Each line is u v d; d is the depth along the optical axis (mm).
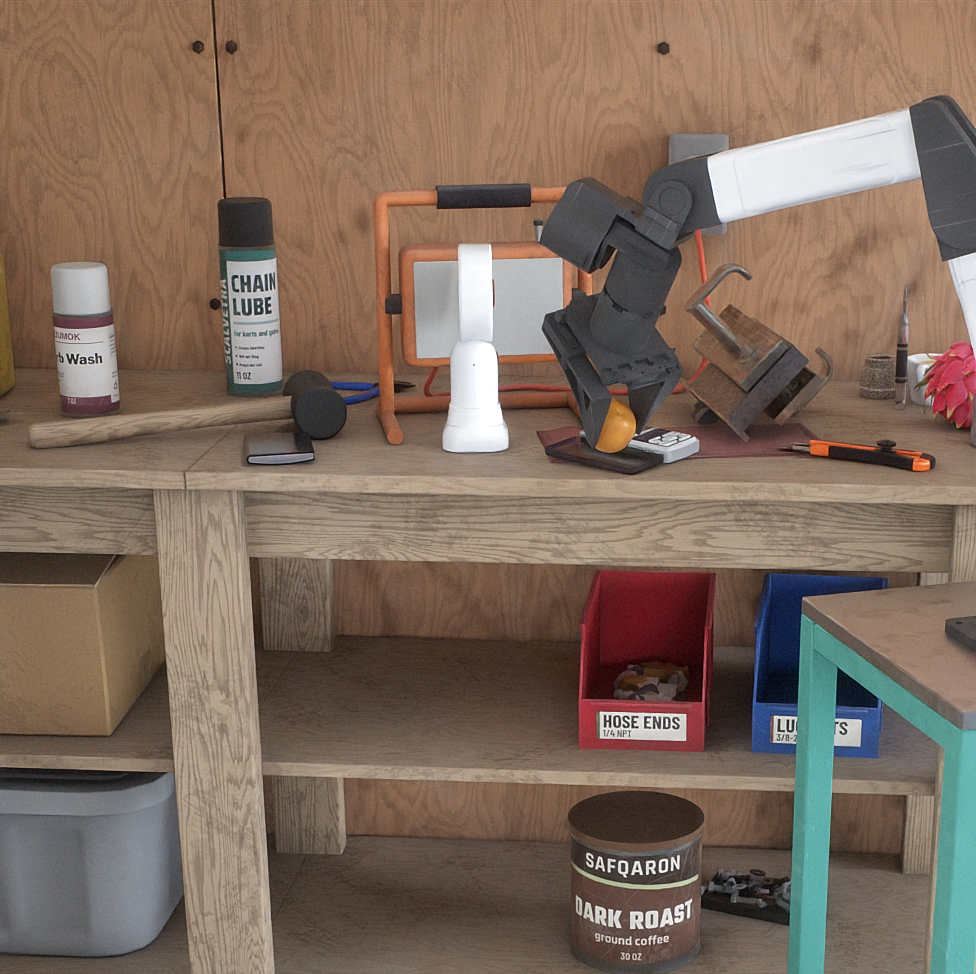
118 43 2516
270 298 2457
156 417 2261
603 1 2453
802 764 2033
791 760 2334
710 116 2489
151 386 2548
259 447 2191
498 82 2496
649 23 2457
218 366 2649
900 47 2443
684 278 2560
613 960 2468
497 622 2741
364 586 2739
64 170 2577
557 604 2726
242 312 2450
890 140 1756
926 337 2561
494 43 2480
